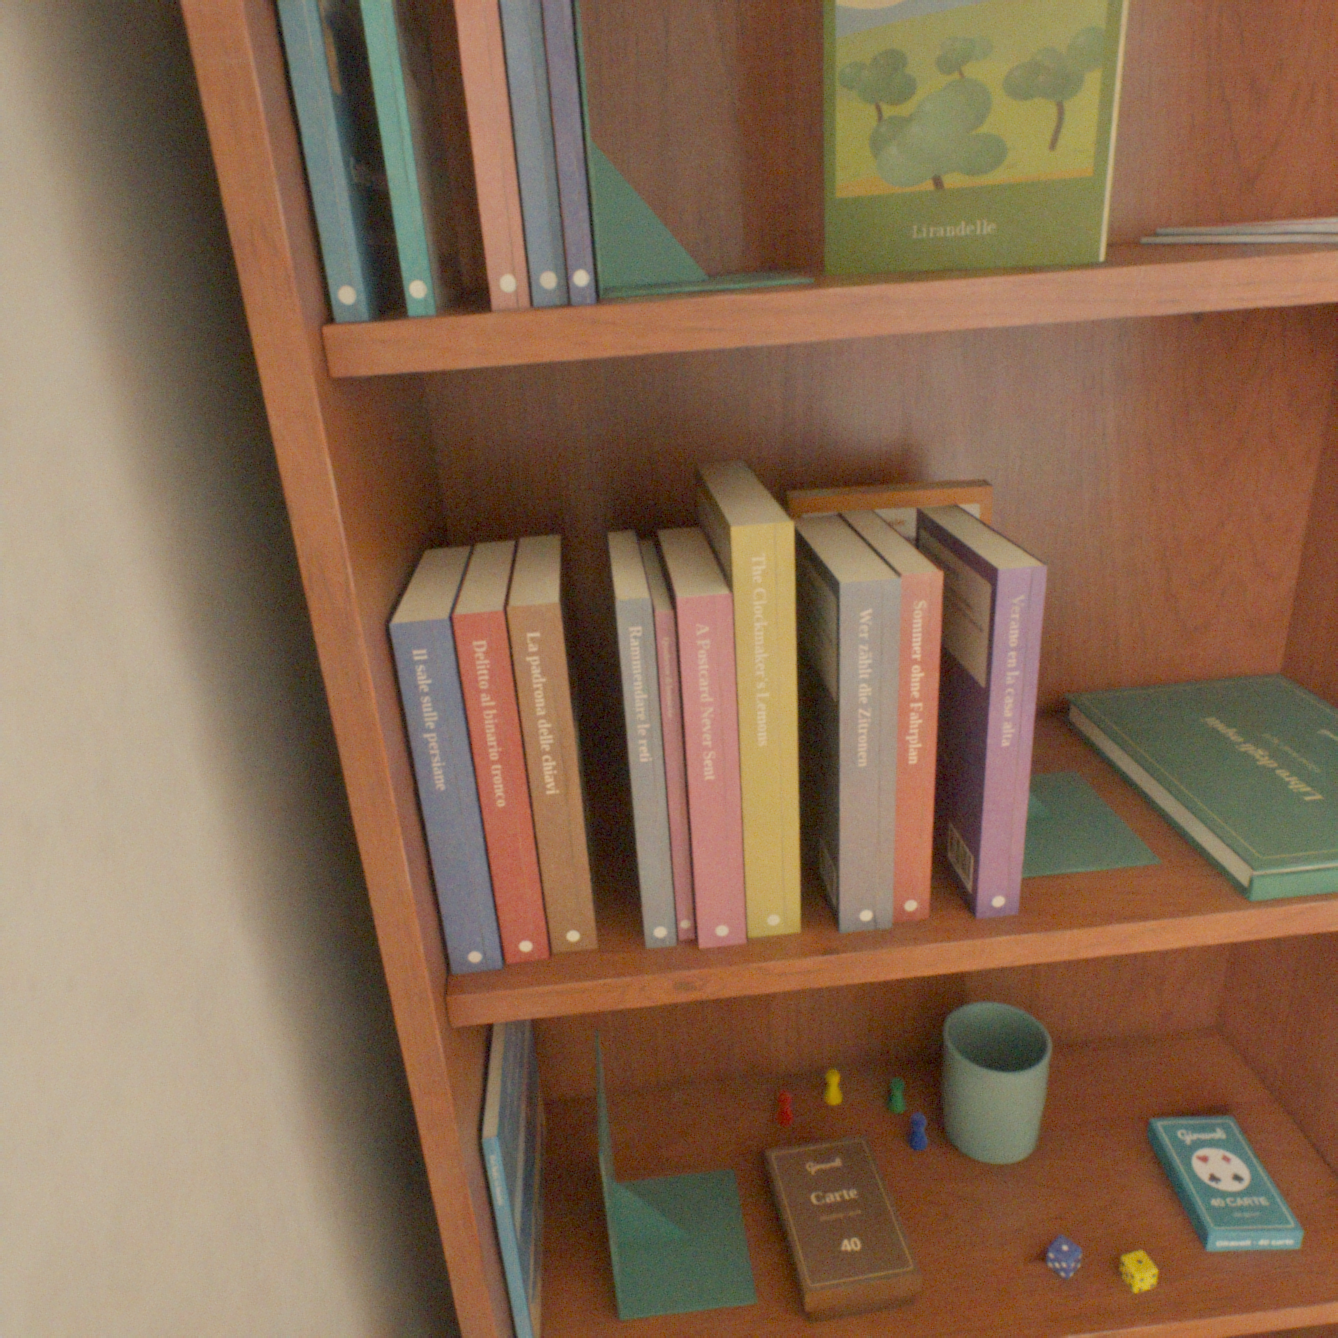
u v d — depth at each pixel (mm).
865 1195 668
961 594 482
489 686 440
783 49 540
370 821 415
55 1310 281
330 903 573
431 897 470
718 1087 802
